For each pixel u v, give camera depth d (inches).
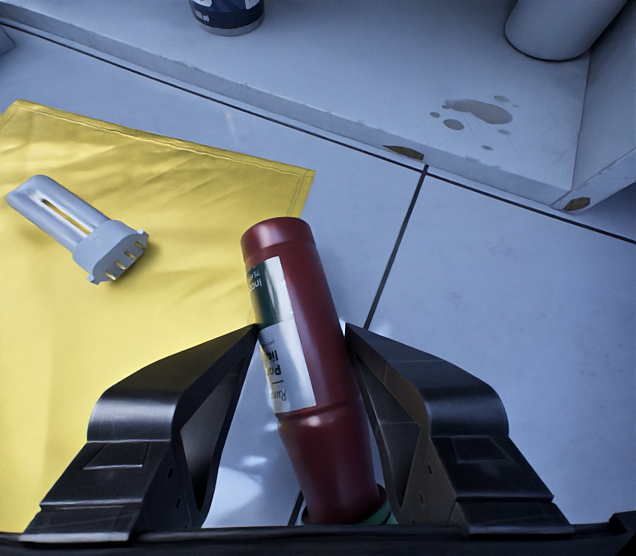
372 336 4.55
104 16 10.02
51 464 5.49
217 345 4.08
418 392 2.72
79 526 1.97
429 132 8.14
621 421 5.95
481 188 8.27
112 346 6.35
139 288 6.89
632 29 7.86
